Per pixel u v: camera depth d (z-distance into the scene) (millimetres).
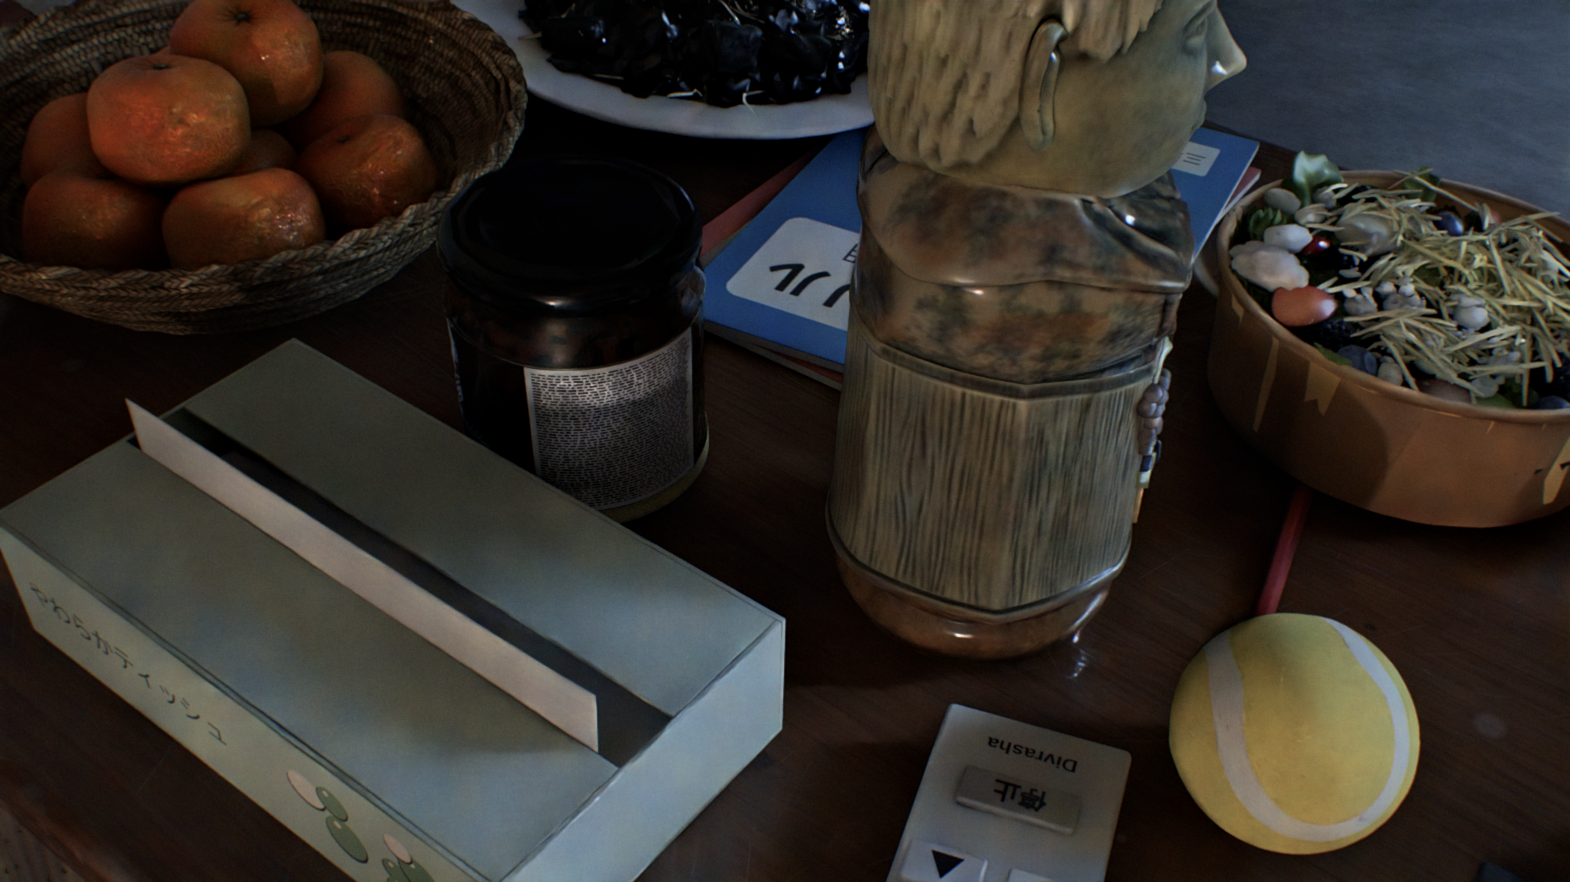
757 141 761
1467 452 532
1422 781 480
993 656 498
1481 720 499
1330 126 2119
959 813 446
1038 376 428
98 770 471
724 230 692
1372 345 549
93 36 716
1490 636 526
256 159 649
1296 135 2098
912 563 483
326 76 683
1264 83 2207
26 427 589
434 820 401
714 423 600
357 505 488
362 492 493
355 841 427
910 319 419
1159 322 422
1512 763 486
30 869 587
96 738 480
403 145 642
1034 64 365
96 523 479
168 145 596
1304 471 567
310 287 582
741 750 470
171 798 464
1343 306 576
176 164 601
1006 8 369
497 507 489
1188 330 653
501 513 487
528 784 410
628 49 751
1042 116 378
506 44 692
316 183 635
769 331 628
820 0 792
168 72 600
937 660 512
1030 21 369
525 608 457
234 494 478
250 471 529
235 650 442
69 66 707
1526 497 550
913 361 440
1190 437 601
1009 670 510
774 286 652
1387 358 537
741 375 623
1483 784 480
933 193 410
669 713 429
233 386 531
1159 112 392
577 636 449
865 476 476
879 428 461
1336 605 535
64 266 553
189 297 561
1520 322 562
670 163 743
